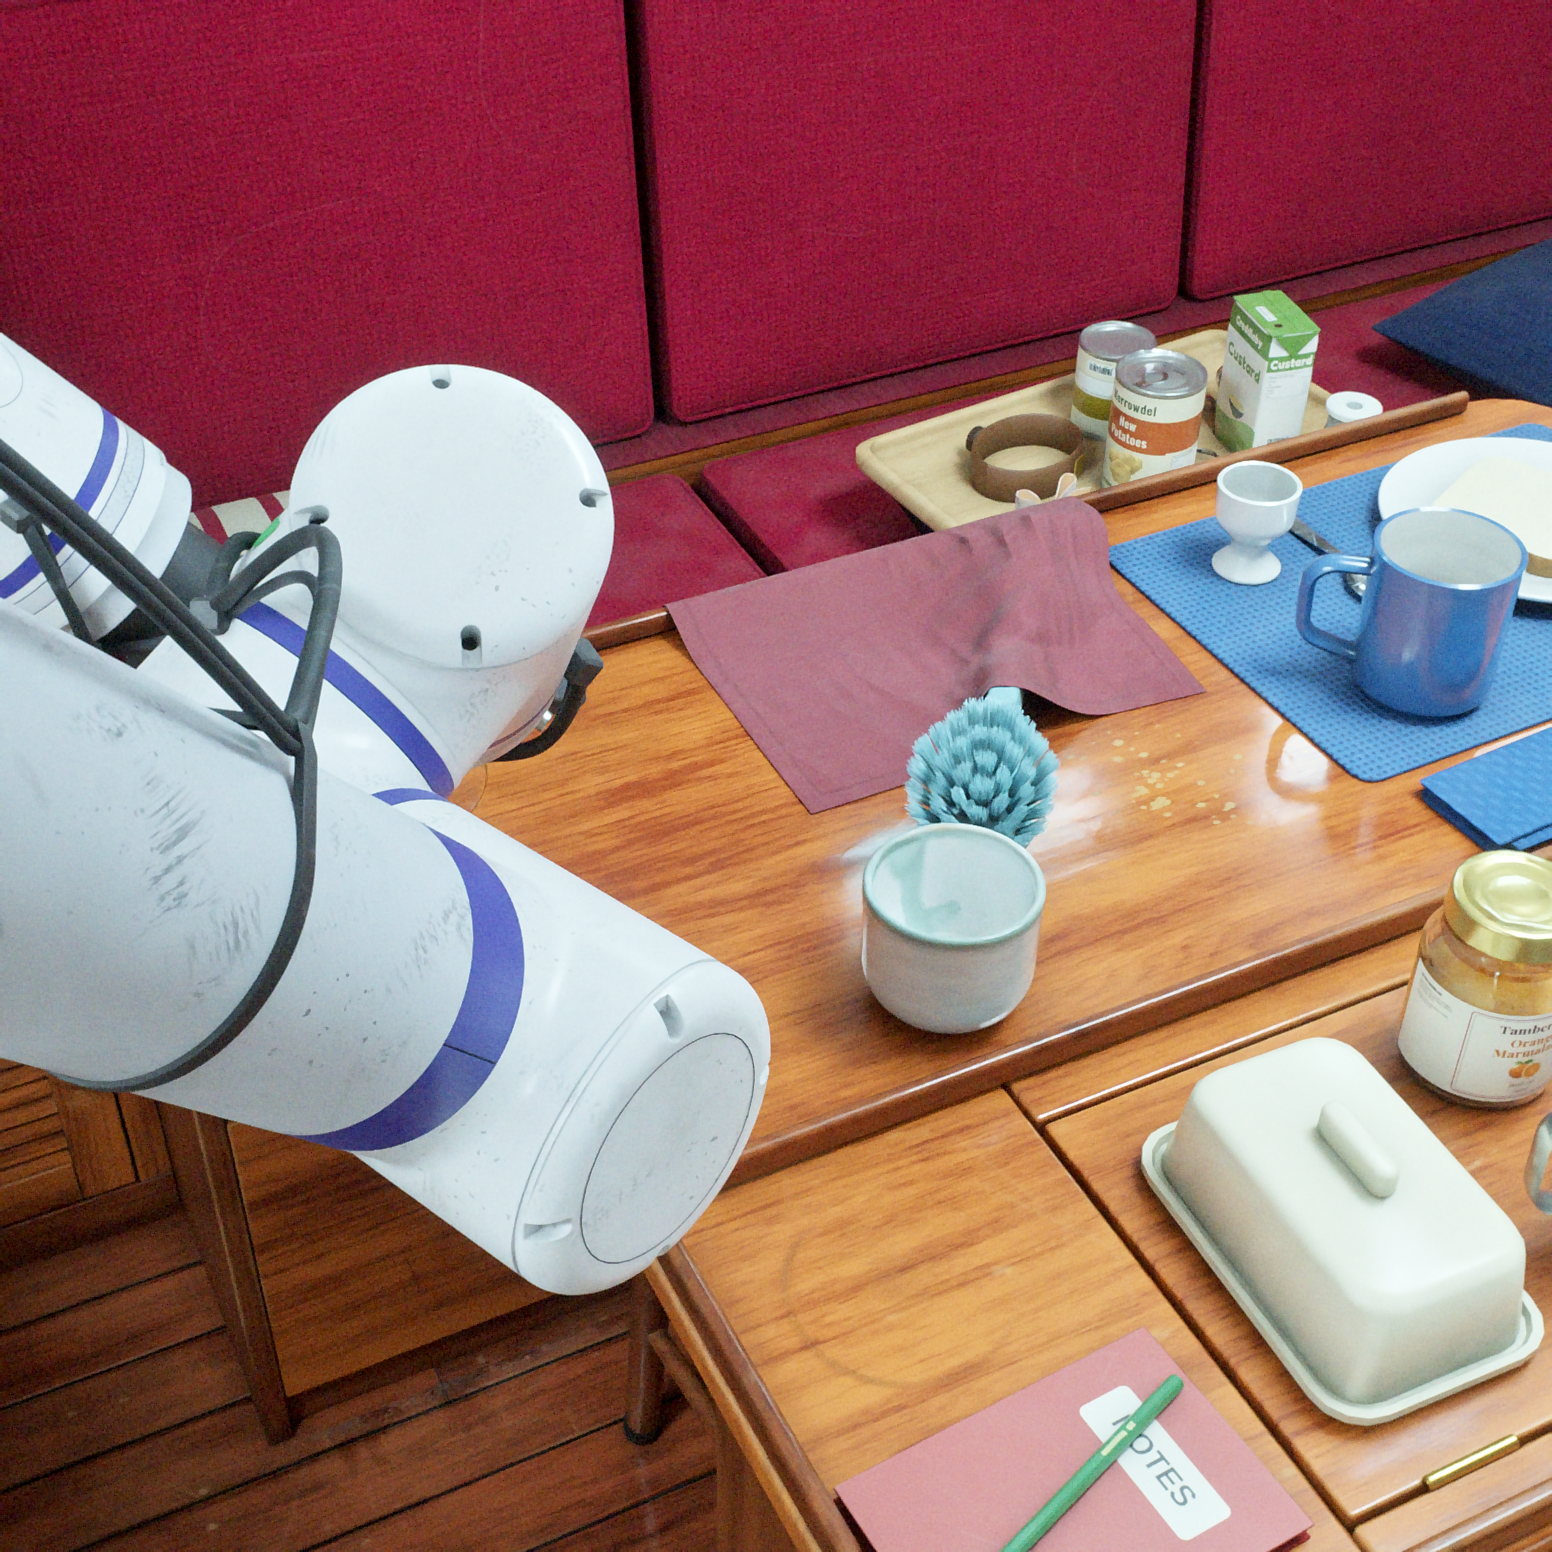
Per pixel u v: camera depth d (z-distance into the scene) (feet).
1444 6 7.189
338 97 5.725
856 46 6.314
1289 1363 2.915
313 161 5.768
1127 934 3.605
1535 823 3.779
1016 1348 2.968
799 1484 2.738
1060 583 4.231
